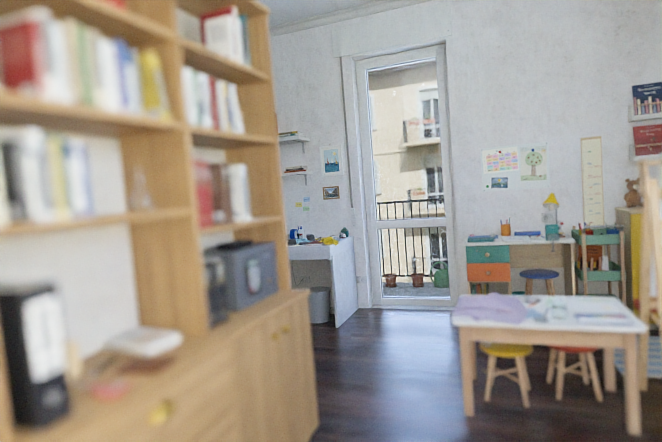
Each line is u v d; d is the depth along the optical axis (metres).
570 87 3.640
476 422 2.206
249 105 2.105
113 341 1.437
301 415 1.978
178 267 1.525
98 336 1.452
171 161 1.493
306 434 2.018
